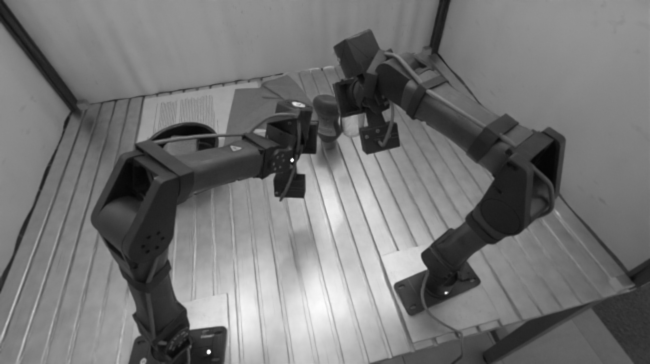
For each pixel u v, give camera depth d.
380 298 0.754
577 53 0.800
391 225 0.876
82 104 1.204
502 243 0.835
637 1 0.656
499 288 0.763
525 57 0.959
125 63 1.167
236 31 1.171
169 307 0.547
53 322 0.740
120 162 0.432
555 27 0.845
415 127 1.117
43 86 1.102
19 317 0.747
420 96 0.467
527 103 0.980
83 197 0.960
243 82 1.308
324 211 0.924
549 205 0.436
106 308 0.755
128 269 0.446
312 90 1.263
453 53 1.295
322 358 0.679
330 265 0.808
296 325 0.721
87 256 0.840
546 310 0.729
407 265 0.790
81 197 0.961
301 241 0.852
